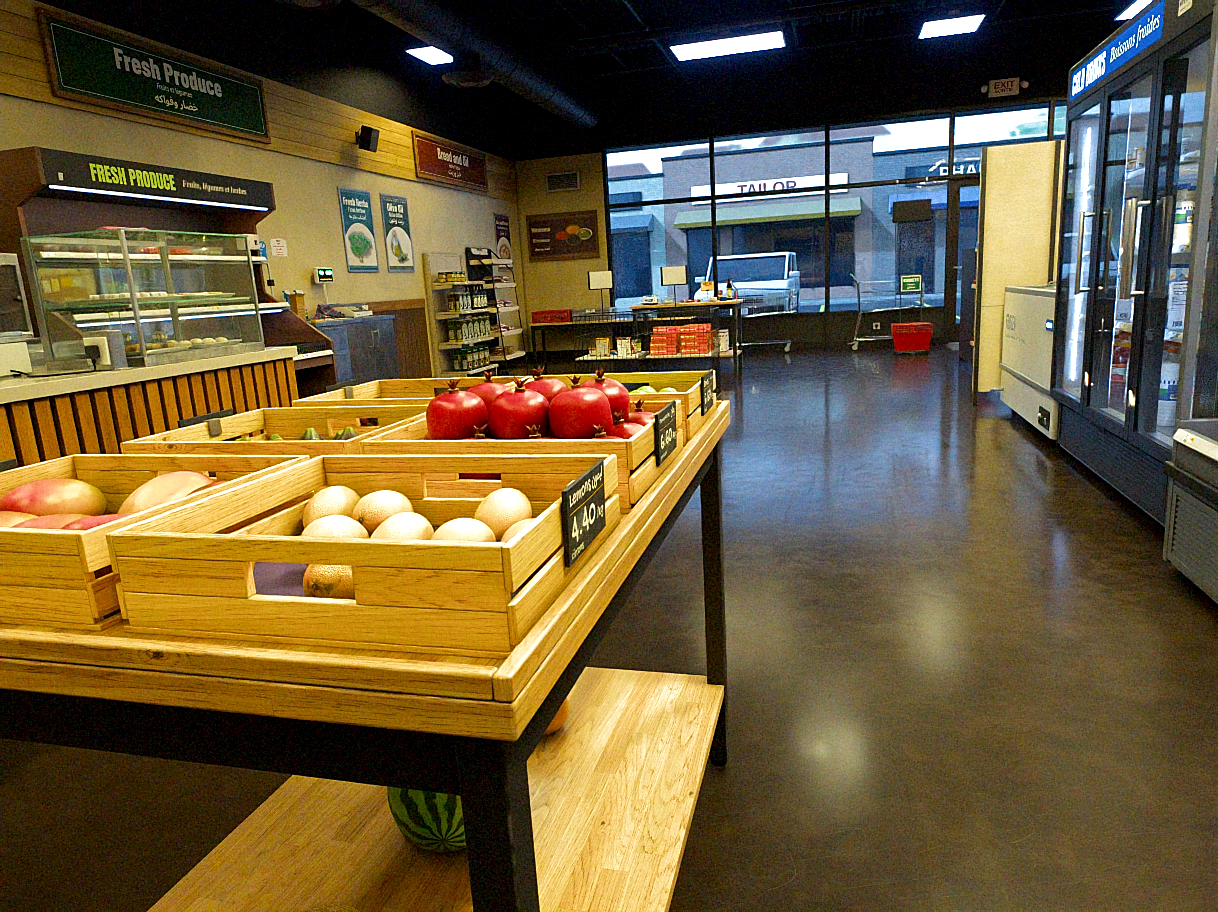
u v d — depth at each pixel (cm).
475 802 58.8
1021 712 193.0
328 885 121.8
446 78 726.0
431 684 55.1
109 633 69.6
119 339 244.1
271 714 59.5
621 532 82.6
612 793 139.7
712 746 178.3
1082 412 385.1
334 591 65.9
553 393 113.9
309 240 719.0
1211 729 181.7
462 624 60.5
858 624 245.9
